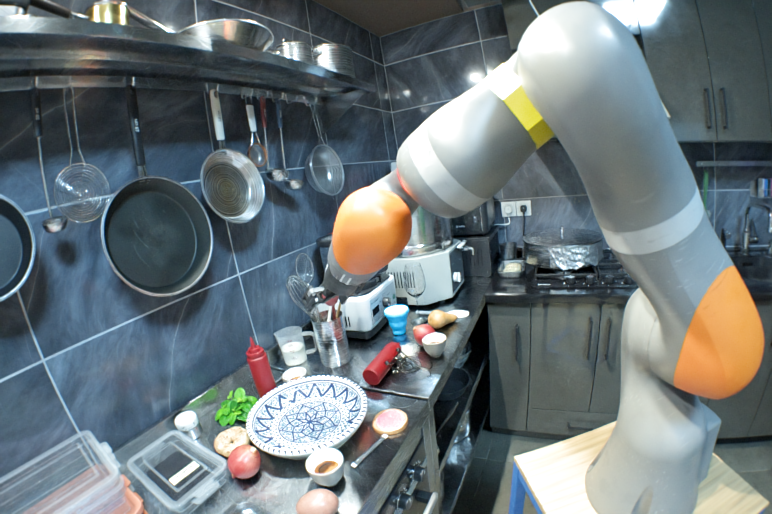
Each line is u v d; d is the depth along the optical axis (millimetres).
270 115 1140
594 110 242
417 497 762
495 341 1491
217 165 884
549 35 241
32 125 489
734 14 779
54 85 485
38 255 523
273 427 758
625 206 306
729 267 290
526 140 380
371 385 924
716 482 408
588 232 1504
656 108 230
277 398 852
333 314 1021
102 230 570
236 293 1016
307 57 959
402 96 1954
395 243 518
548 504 523
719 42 865
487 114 368
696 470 376
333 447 647
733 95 906
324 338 1025
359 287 770
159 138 778
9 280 422
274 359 1121
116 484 511
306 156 1320
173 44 540
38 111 448
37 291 519
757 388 918
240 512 526
